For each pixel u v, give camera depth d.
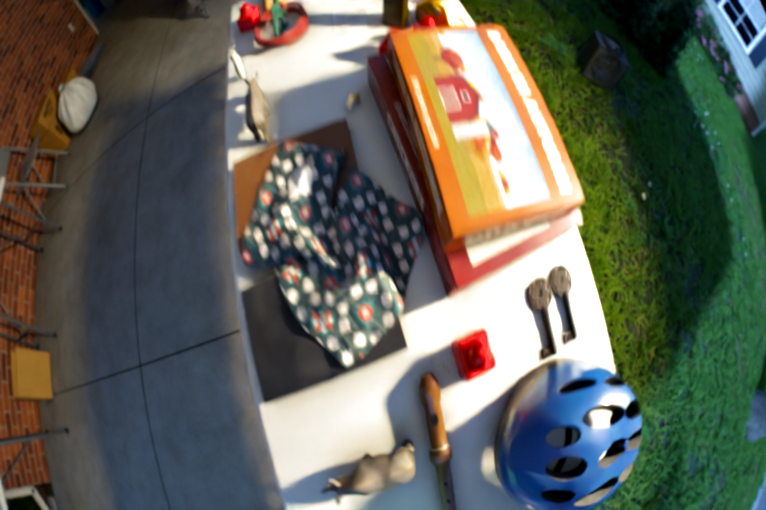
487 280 0.395
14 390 0.625
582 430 0.228
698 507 0.714
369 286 0.348
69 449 0.890
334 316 0.348
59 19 1.087
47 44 1.010
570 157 1.274
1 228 0.731
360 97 0.467
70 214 1.268
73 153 1.410
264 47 0.508
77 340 1.065
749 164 1.486
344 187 0.400
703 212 1.204
